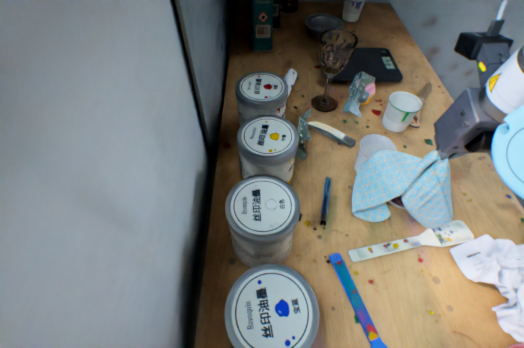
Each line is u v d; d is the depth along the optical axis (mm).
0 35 124
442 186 436
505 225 528
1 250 125
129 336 247
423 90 761
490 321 428
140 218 269
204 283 455
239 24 985
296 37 937
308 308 323
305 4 1092
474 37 335
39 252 146
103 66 206
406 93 657
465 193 569
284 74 809
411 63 854
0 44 124
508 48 322
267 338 304
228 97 742
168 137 351
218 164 604
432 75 818
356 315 428
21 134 135
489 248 476
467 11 1177
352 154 628
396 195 493
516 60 260
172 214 367
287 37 936
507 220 534
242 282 340
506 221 533
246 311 320
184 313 425
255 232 379
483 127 311
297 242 500
